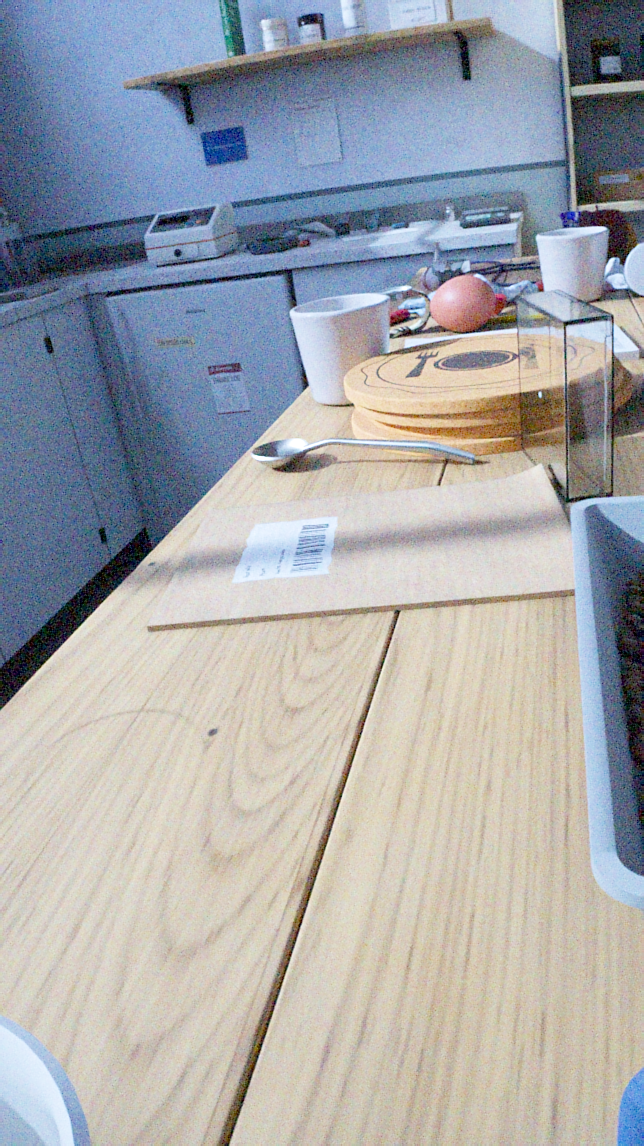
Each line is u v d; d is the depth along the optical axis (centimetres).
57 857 27.1
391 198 273.4
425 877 24.3
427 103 257.4
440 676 33.4
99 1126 18.6
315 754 30.0
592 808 21.0
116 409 265.0
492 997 20.5
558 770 27.6
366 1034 20.1
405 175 269.2
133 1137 18.3
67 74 274.6
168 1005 21.6
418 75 254.0
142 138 280.6
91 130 282.5
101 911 24.8
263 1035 20.7
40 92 279.3
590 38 236.6
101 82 273.9
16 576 215.9
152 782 29.9
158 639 39.3
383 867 24.9
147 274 240.0
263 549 46.3
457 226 241.2
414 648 35.5
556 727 29.6
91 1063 20.2
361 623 38.0
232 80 265.8
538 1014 19.9
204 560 46.0
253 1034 20.5
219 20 257.3
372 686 33.5
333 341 68.7
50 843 27.7
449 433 56.7
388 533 45.9
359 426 62.7
